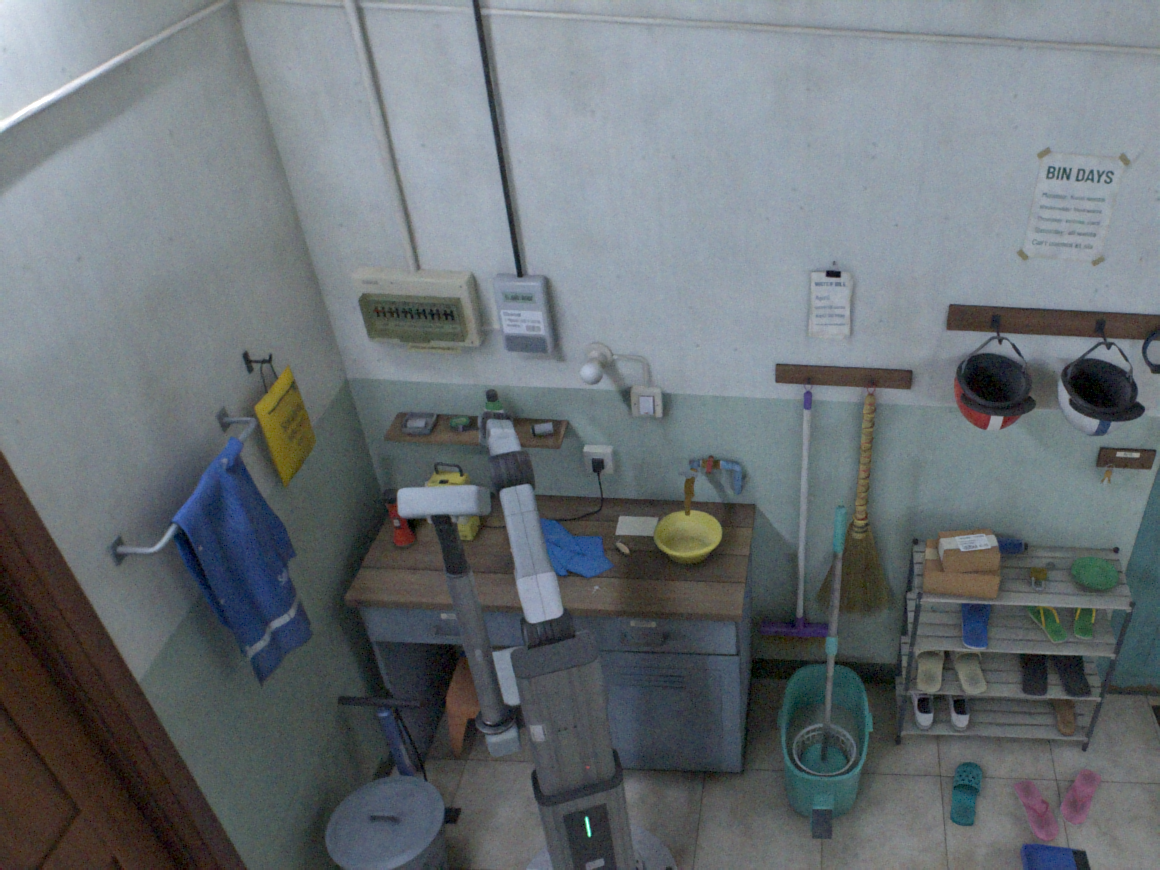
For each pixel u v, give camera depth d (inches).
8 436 67.44
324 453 111.25
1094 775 138.42
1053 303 109.72
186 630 87.79
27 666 74.28
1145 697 150.20
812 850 128.11
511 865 124.31
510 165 100.14
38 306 69.55
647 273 107.53
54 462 71.64
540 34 92.40
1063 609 134.99
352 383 116.37
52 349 70.99
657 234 104.73
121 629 79.43
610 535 121.52
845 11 91.12
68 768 78.91
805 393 115.21
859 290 108.76
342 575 116.83
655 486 125.93
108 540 77.51
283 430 97.78
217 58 88.67
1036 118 97.14
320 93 95.76
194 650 89.07
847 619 140.94
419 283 105.62
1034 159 99.67
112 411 77.34
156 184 81.29
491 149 99.12
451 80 94.99
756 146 98.90
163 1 81.18
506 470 93.54
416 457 123.12
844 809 131.27
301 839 109.85
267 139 97.17
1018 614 133.89
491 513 123.33
